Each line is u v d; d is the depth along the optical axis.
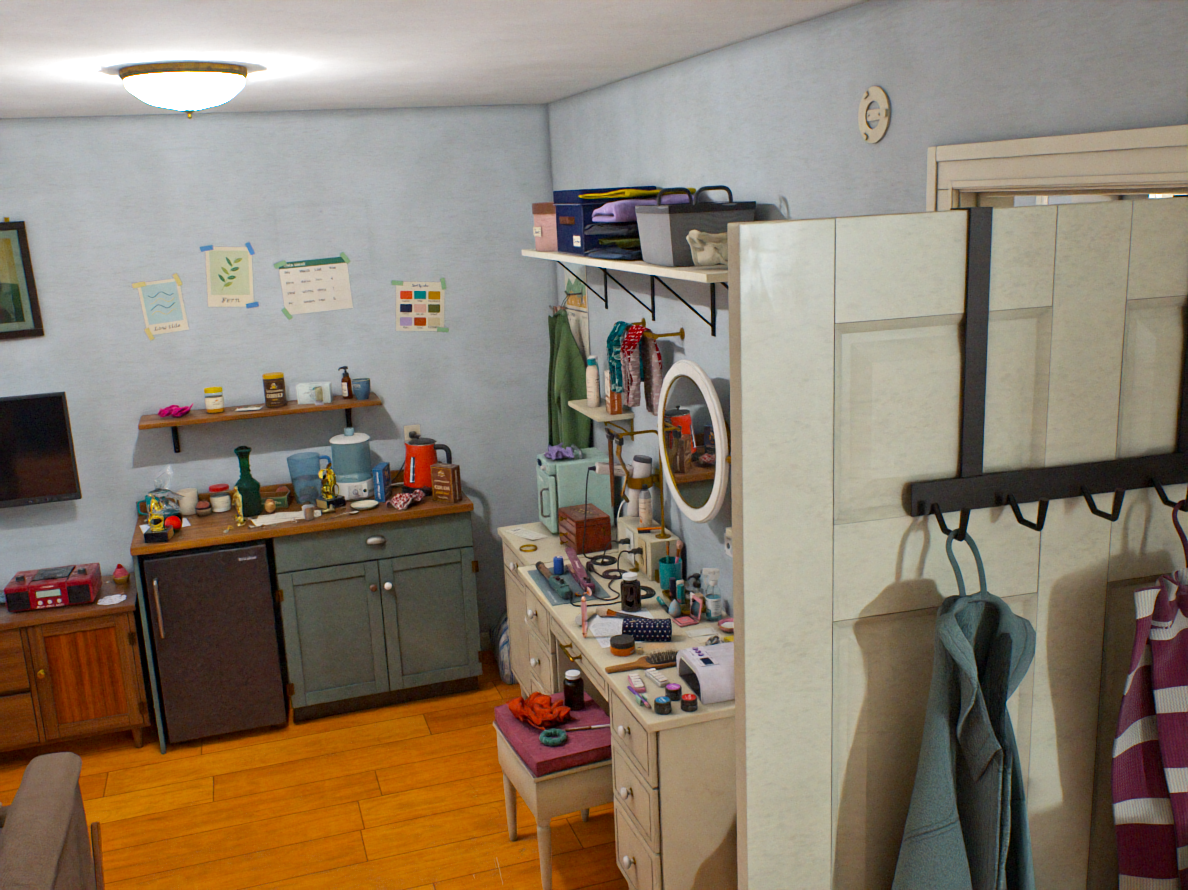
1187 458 1.358
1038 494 1.319
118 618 4.211
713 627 3.348
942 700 1.238
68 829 2.852
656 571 3.760
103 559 4.559
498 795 3.908
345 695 4.505
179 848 3.683
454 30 2.513
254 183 4.432
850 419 1.257
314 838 3.701
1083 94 1.840
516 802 3.607
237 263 4.474
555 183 4.745
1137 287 1.298
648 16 2.453
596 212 3.385
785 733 1.317
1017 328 1.282
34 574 4.284
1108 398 1.321
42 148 4.179
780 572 1.268
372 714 4.573
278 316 4.567
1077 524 1.350
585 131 4.289
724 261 2.724
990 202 2.182
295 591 4.360
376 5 2.142
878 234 1.207
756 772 1.319
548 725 3.383
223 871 3.543
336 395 4.707
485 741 4.299
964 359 1.268
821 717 1.324
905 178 2.340
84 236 4.285
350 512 4.395
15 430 4.249
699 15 2.475
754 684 1.292
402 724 4.473
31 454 4.284
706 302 3.388
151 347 4.444
